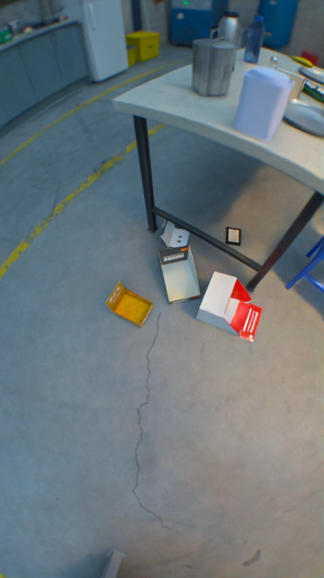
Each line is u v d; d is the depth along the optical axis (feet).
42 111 6.377
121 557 2.133
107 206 4.408
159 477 2.726
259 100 1.267
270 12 5.383
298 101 1.809
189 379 3.239
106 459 2.820
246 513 2.456
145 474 2.743
